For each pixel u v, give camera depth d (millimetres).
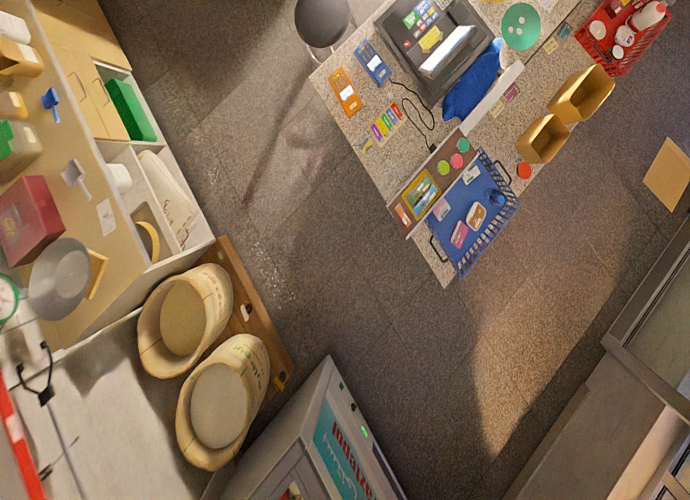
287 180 2621
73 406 1596
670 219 2563
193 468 1913
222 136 2693
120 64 2625
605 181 2622
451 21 1779
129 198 2166
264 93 2768
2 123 1716
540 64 2118
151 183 2336
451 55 1532
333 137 2692
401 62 1811
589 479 1888
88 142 1866
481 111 1729
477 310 2429
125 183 2130
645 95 2769
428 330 2401
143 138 2440
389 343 2383
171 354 2058
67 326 1673
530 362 2360
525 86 2087
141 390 1906
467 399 2312
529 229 2546
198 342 2070
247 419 1862
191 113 2732
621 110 2742
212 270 2225
